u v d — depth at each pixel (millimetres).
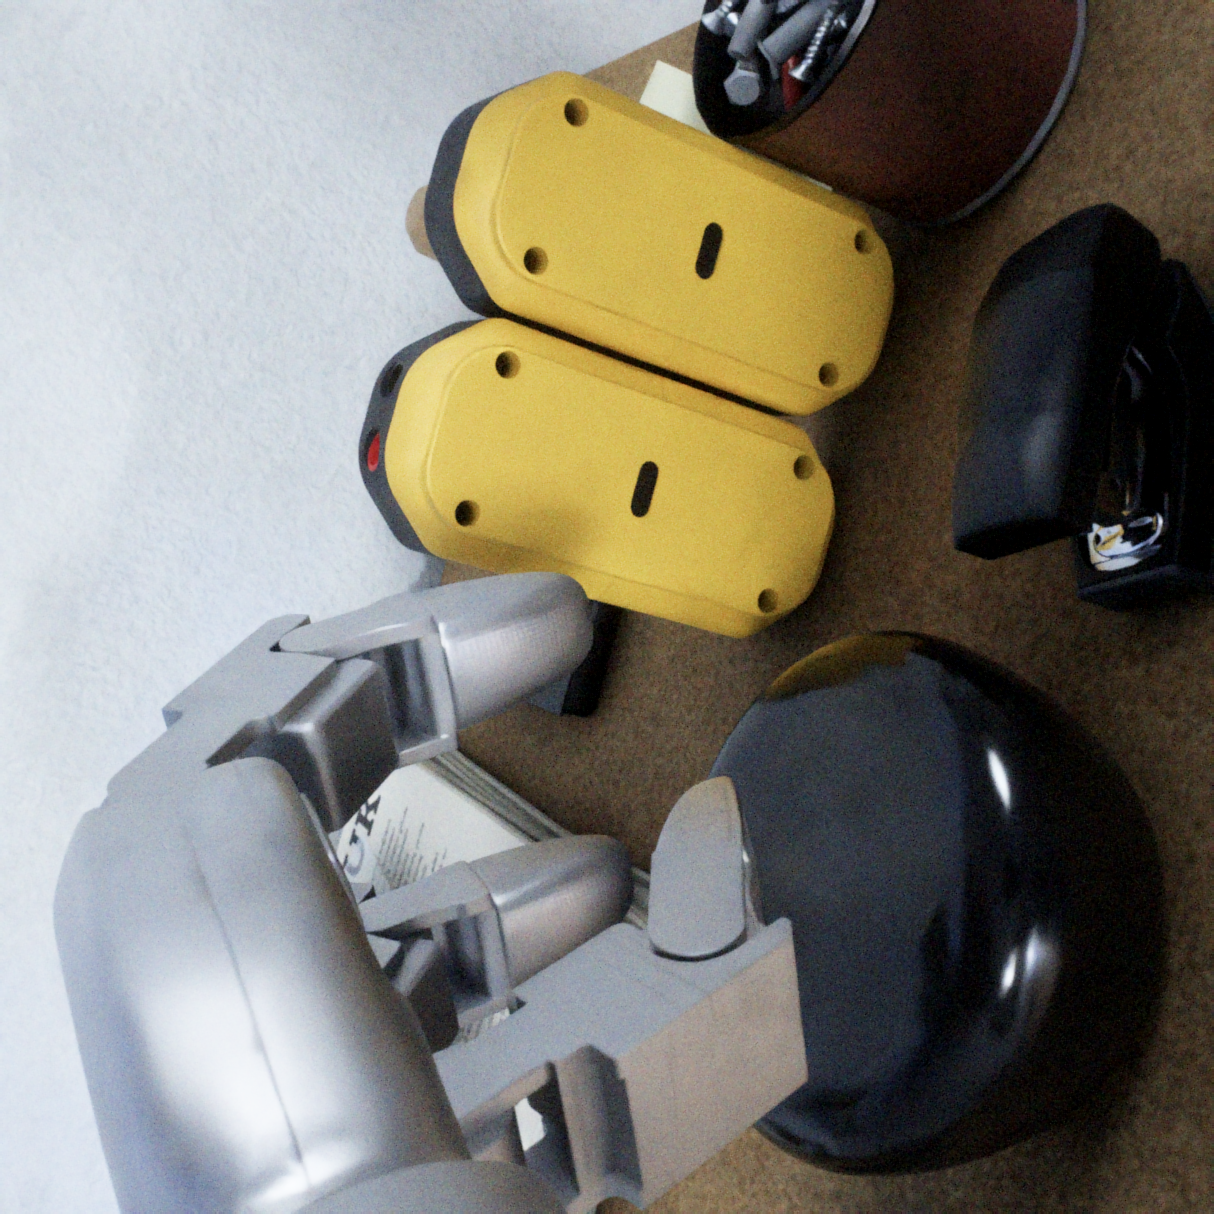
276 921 196
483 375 396
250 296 660
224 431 658
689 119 496
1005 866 298
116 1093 184
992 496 326
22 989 632
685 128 420
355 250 681
